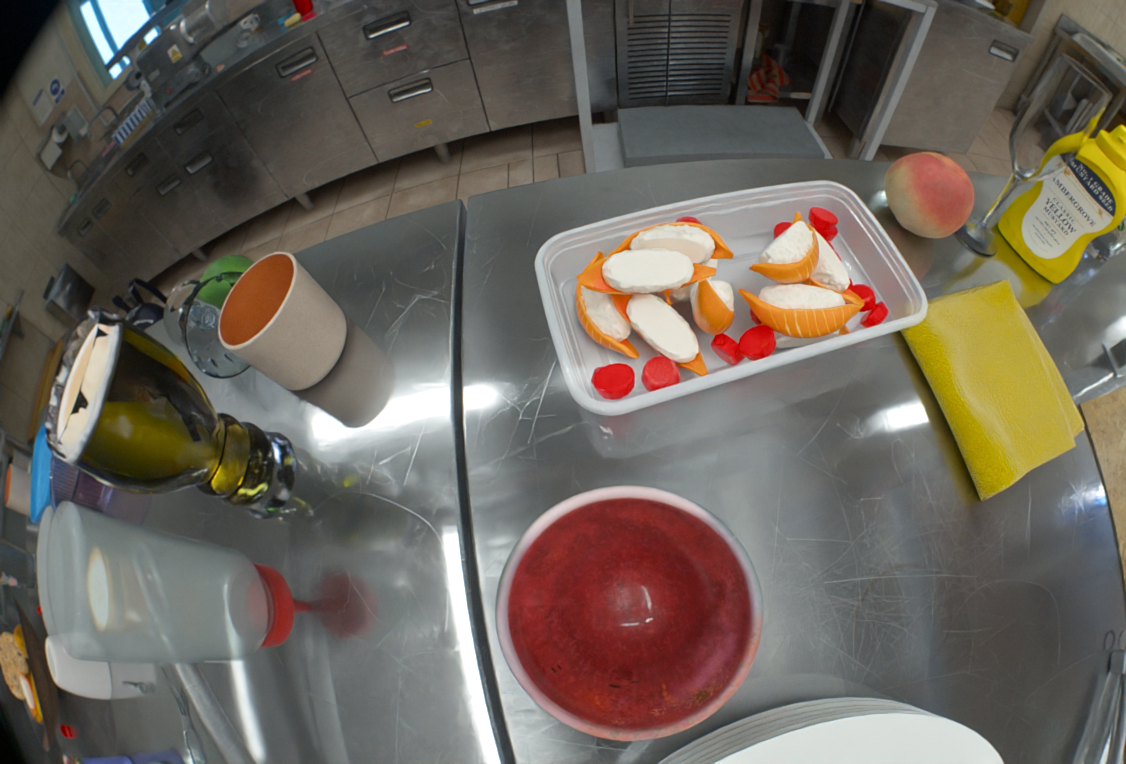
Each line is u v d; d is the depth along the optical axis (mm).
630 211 343
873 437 279
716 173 363
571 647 193
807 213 349
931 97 1241
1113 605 226
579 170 1568
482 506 259
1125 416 287
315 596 232
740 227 339
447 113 1318
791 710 195
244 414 276
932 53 1044
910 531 256
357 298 314
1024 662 219
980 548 251
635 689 179
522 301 311
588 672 184
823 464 272
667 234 261
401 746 201
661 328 267
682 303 311
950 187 280
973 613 235
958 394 269
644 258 247
